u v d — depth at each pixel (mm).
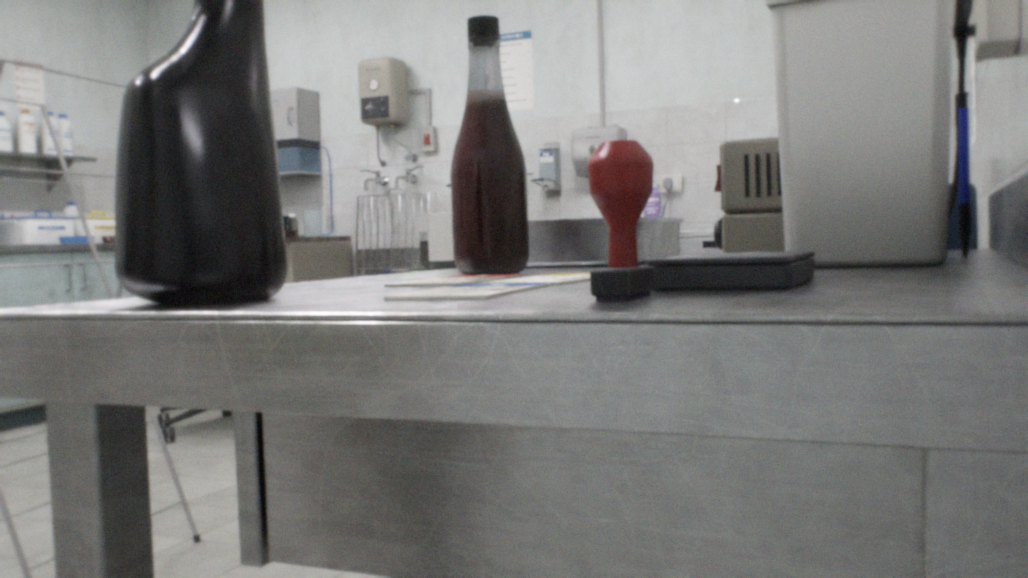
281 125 5600
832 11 666
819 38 671
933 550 326
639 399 353
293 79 5826
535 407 371
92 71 5863
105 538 489
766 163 889
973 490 320
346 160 5698
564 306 393
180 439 4304
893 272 589
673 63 4871
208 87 486
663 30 4882
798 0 673
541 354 368
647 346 351
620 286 410
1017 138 954
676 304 383
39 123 5514
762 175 892
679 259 476
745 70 4727
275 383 421
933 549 326
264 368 423
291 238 5182
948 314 310
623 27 4967
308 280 5248
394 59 5347
